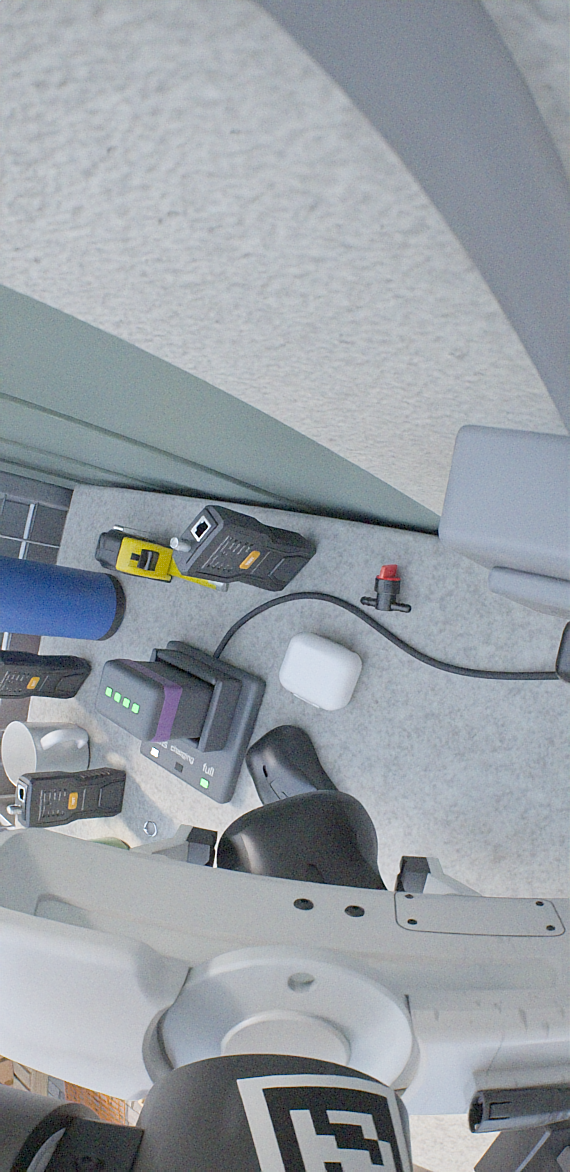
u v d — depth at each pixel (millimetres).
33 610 592
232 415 283
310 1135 71
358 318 131
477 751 448
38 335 207
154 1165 66
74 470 693
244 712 558
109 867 174
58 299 151
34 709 779
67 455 596
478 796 443
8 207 99
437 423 196
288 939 149
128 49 53
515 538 174
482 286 100
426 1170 1060
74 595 631
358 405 199
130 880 169
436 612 482
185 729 532
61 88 61
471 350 131
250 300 134
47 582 606
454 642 470
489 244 61
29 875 159
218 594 613
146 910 154
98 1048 118
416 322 125
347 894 176
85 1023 118
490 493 180
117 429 401
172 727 518
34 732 653
